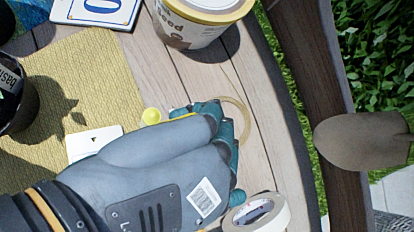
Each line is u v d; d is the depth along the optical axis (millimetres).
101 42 286
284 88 330
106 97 298
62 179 111
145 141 119
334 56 240
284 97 332
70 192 105
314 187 359
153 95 309
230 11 200
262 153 338
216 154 134
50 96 288
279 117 334
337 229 350
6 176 294
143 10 290
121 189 113
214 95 319
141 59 301
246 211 328
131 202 115
